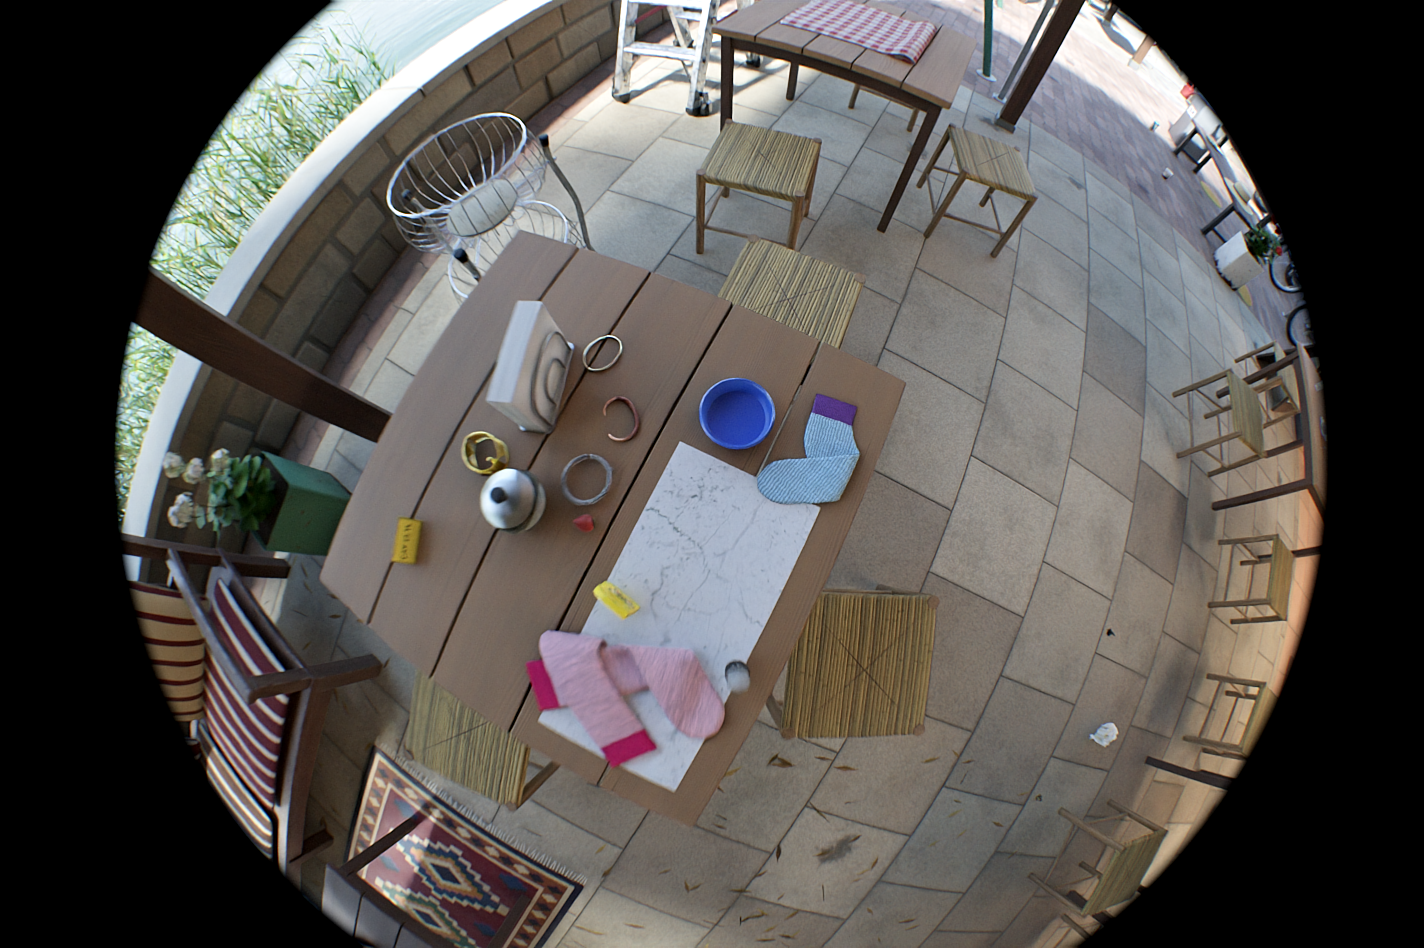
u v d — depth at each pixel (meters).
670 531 0.597
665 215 1.487
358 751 1.025
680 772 0.519
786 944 0.898
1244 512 1.237
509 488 0.535
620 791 0.510
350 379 1.340
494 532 0.596
